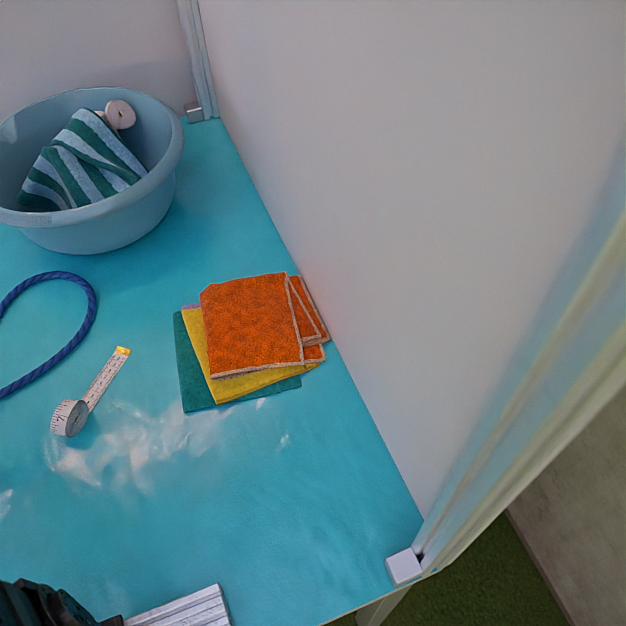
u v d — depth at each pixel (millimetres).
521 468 297
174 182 829
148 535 571
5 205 782
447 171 289
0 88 844
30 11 776
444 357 375
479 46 229
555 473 1078
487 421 276
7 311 751
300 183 599
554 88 196
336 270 574
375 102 347
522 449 250
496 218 260
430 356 400
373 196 403
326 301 670
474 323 317
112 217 722
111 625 496
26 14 777
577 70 183
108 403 663
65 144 776
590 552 1032
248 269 788
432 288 356
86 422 649
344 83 385
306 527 572
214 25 770
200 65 927
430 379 416
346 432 634
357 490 594
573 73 185
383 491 593
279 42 500
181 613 508
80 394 672
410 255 373
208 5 764
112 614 525
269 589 538
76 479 608
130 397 668
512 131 228
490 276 283
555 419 222
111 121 828
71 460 621
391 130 338
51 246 757
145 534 571
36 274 790
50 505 590
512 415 261
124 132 886
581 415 236
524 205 237
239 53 676
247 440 631
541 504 1172
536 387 234
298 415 648
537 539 1243
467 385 355
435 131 288
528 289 255
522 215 241
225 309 697
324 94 432
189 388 657
